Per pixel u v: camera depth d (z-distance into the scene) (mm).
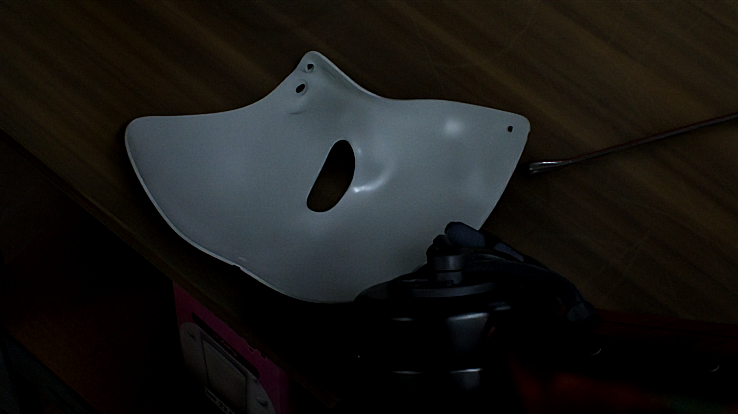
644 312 928
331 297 889
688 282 937
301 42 1007
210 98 987
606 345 565
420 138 956
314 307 924
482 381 615
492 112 936
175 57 1000
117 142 971
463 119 946
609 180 967
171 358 1276
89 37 1005
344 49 1005
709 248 947
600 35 1014
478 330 613
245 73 995
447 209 941
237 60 1000
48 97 985
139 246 947
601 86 997
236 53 1002
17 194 2121
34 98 984
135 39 1005
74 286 1302
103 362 1273
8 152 2150
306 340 915
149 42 1004
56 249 1317
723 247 948
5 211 2109
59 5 1016
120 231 952
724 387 521
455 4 1022
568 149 976
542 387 570
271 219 943
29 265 1310
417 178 953
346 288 898
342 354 912
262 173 962
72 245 1319
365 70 998
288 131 970
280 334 916
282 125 972
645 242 948
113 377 1267
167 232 944
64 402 1293
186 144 955
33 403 1477
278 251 920
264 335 916
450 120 950
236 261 894
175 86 990
